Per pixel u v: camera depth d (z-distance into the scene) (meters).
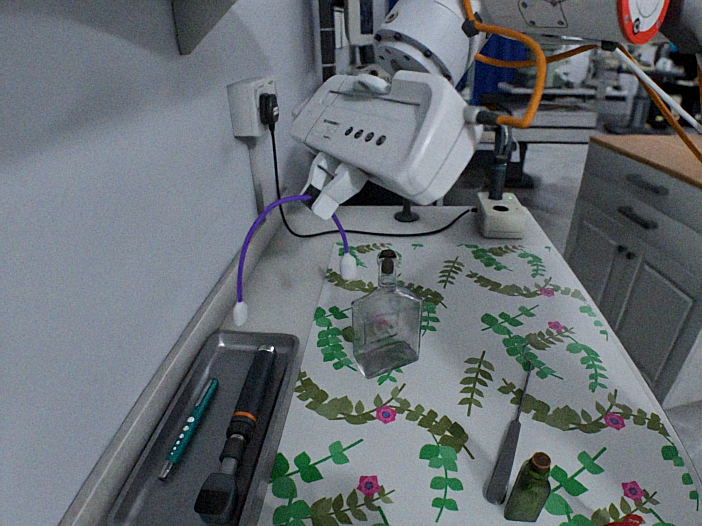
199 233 0.555
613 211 1.486
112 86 0.365
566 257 1.823
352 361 0.515
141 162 0.418
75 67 0.315
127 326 0.399
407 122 0.268
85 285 0.339
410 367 0.500
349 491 0.363
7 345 0.258
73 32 0.309
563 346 0.514
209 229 0.586
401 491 0.359
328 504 0.352
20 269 0.271
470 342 0.534
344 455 0.397
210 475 0.354
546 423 0.412
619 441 0.381
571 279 0.650
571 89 2.923
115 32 0.362
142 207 0.422
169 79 0.465
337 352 0.531
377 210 0.952
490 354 0.511
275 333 0.537
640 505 0.317
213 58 0.582
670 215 1.207
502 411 0.432
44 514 0.277
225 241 0.644
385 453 0.396
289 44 1.019
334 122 0.335
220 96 0.612
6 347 0.257
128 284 0.401
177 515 0.342
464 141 0.254
